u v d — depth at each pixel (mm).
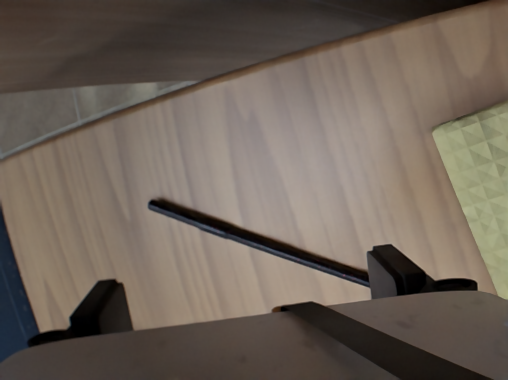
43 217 307
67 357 87
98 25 304
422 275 155
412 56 261
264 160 280
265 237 288
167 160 287
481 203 256
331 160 275
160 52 434
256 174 282
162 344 92
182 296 302
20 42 272
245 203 286
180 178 288
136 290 306
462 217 273
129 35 352
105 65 411
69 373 78
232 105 277
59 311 319
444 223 274
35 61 323
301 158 277
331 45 265
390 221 277
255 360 82
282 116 274
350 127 271
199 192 288
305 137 275
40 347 95
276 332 96
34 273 317
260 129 277
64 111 1293
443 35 258
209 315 302
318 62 267
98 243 304
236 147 280
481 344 89
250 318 109
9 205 310
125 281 306
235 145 280
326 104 270
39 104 1301
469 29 256
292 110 273
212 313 301
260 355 84
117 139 289
